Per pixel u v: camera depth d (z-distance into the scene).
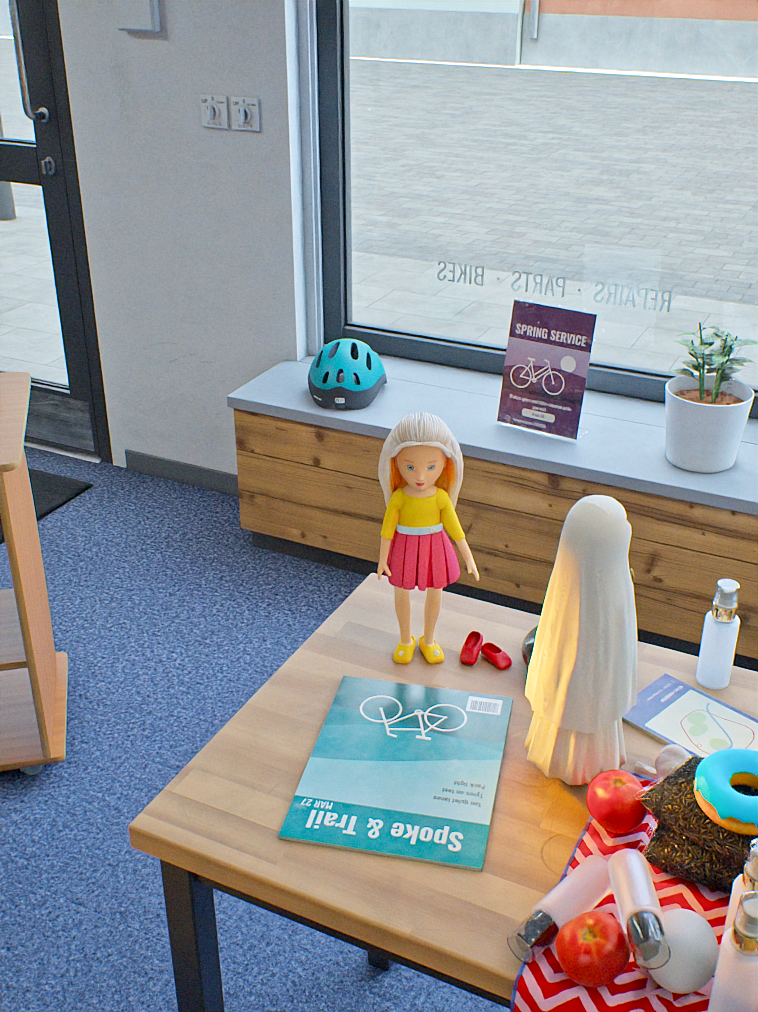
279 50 2.784
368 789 1.222
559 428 2.684
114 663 2.687
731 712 1.337
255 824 1.182
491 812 1.191
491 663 1.434
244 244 3.068
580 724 1.159
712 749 1.278
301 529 3.022
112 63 3.014
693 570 2.552
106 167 3.165
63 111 3.152
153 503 3.408
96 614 2.873
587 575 1.099
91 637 2.783
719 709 1.342
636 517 2.560
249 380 3.255
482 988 1.038
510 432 2.722
